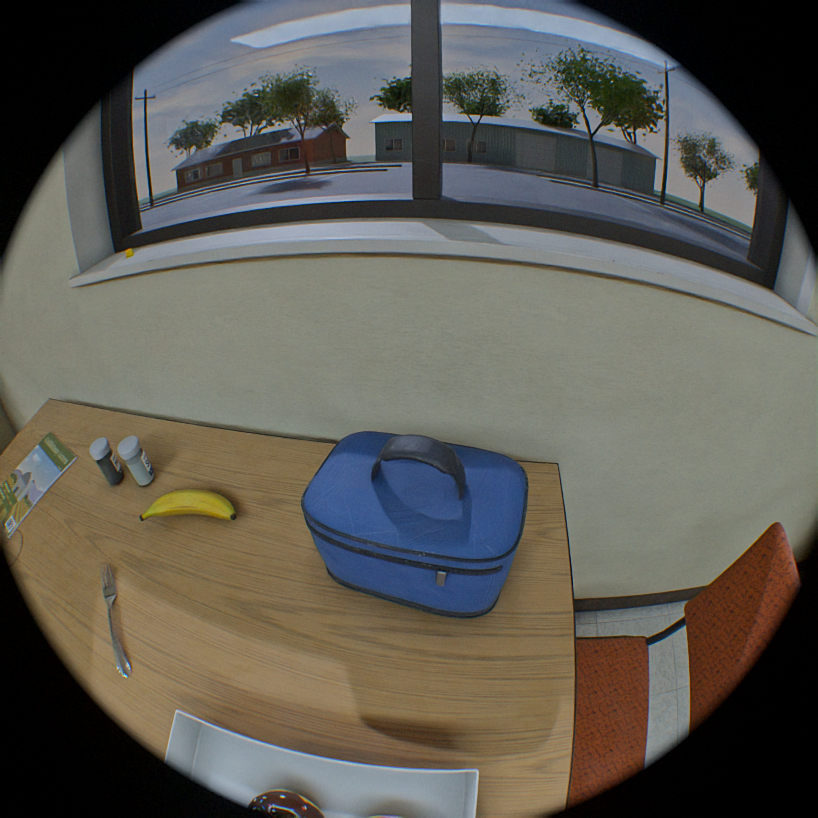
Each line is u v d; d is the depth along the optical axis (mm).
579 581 946
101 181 558
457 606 383
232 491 565
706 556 838
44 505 483
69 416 710
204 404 744
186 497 506
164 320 631
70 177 456
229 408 737
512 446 684
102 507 508
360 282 545
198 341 649
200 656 345
